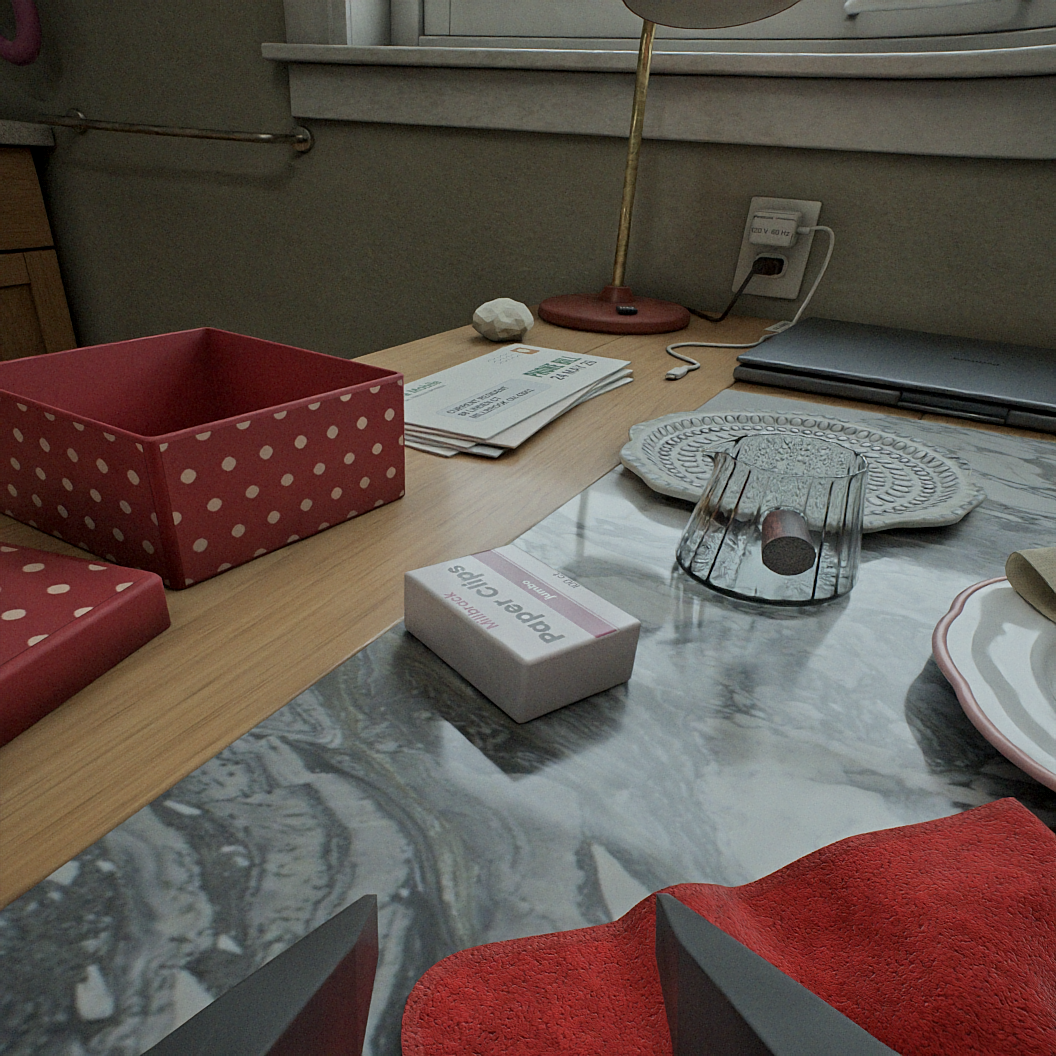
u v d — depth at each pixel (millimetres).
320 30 1016
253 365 474
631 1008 194
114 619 300
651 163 933
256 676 306
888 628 355
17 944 204
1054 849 219
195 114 1163
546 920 217
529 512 448
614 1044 187
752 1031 77
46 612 292
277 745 271
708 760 275
